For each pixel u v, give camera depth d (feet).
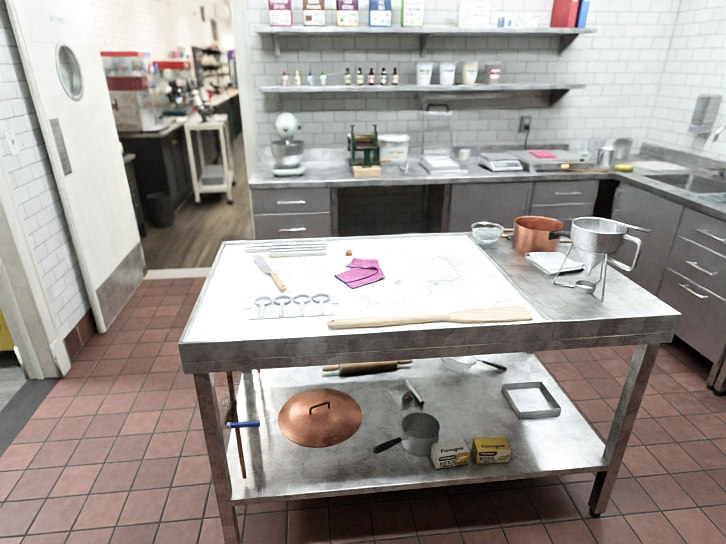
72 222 8.537
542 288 4.902
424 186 11.447
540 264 5.364
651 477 6.267
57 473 6.356
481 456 5.267
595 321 4.333
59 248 8.499
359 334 4.114
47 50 7.919
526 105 11.192
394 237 6.403
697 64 10.199
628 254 9.660
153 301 10.893
